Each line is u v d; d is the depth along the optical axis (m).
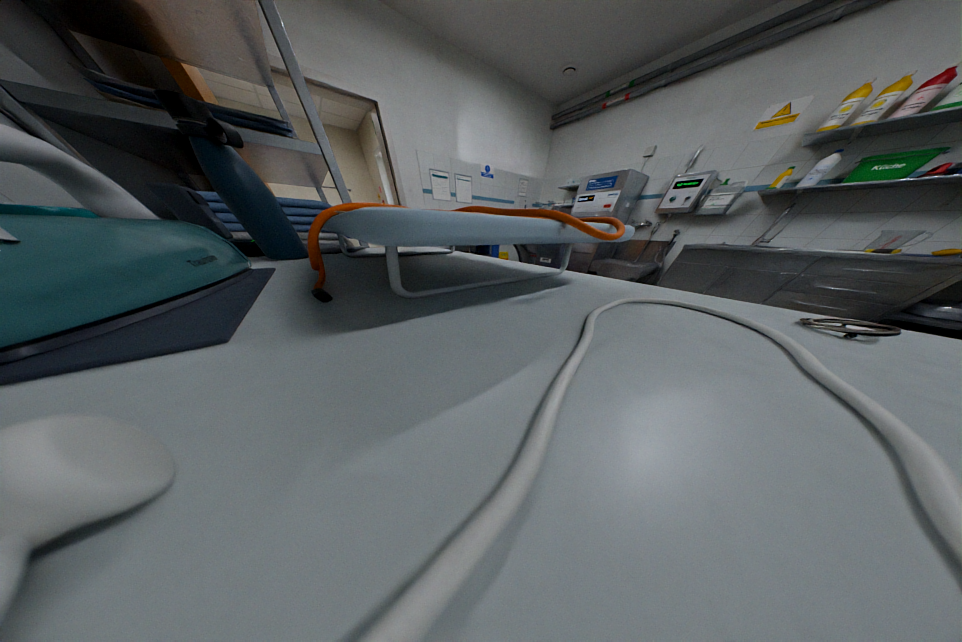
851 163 1.255
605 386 0.091
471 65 1.686
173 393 0.081
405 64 1.486
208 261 0.196
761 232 1.615
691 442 0.068
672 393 0.088
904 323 1.344
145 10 0.467
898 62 1.066
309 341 0.120
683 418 0.076
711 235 1.824
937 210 1.139
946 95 1.023
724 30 1.380
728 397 0.087
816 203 1.394
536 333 0.137
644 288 0.257
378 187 3.374
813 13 1.163
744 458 0.063
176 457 0.059
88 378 0.088
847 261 1.145
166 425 0.068
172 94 0.244
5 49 0.359
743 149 1.516
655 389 0.090
